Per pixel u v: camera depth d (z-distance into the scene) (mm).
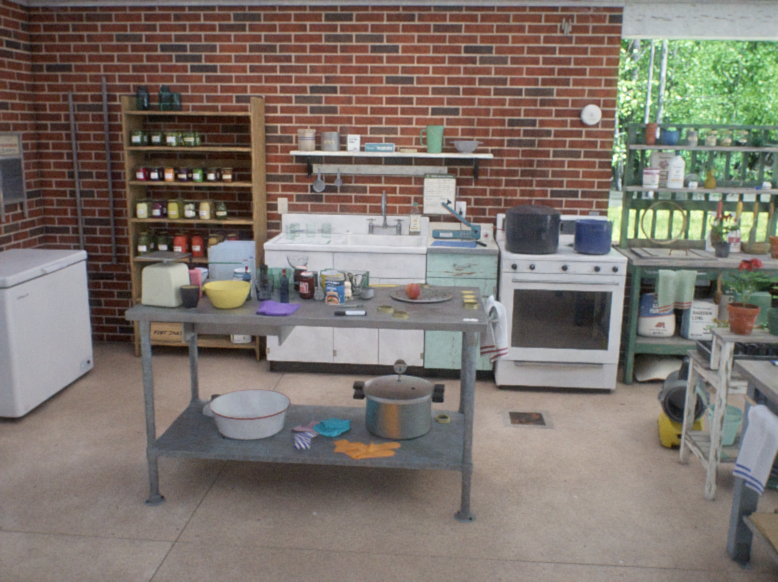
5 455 3778
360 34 5134
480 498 3415
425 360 4968
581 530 3149
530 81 5113
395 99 5209
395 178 5325
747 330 3268
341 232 5401
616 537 3097
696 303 4910
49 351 4466
